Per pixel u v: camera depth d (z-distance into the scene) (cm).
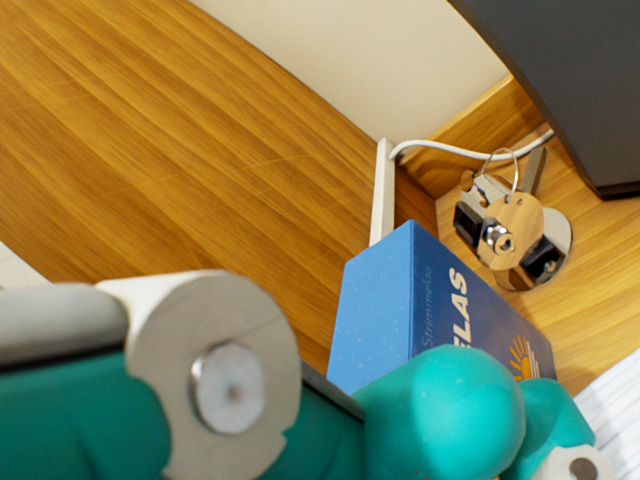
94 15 16.9
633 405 7.7
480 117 28.1
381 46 26.8
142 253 13.1
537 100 16.4
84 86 14.5
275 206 19.6
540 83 14.6
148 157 15.5
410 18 24.9
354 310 12.4
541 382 6.4
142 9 20.4
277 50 28.0
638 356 8.9
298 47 27.6
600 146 15.4
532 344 15.2
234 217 17.3
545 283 19.6
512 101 26.6
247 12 25.9
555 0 10.5
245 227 17.4
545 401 5.9
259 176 19.9
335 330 12.7
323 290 18.7
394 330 10.3
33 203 10.6
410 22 25.1
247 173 19.4
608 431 7.9
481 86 27.7
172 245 14.2
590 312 16.2
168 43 20.5
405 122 31.0
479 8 12.9
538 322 18.7
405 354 9.3
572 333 16.5
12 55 11.7
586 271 17.7
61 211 11.4
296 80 28.8
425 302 10.8
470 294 13.1
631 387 8.2
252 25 26.6
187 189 16.2
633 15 8.7
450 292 12.2
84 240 11.6
